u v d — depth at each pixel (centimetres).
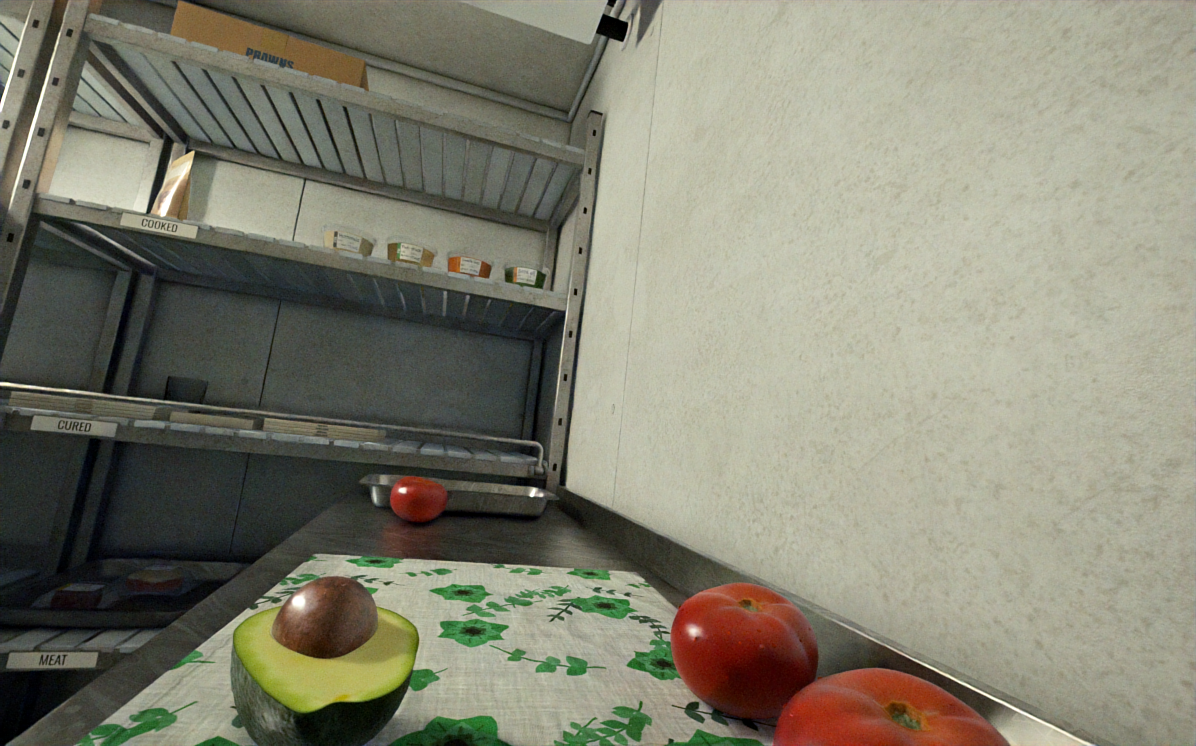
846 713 17.1
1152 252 21.4
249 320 135.6
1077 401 23.2
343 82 113.2
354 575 43.6
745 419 48.2
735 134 58.4
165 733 20.4
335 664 18.9
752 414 47.2
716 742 24.2
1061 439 23.6
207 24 105.2
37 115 89.8
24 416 85.0
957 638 26.7
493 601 40.9
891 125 36.2
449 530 67.9
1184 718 18.6
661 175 79.9
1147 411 20.9
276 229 139.8
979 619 25.8
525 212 154.3
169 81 109.8
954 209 30.5
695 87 71.9
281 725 16.0
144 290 125.9
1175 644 19.1
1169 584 19.5
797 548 39.0
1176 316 20.4
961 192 30.3
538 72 150.6
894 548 31.1
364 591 22.6
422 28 138.9
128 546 123.0
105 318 123.1
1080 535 22.4
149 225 92.8
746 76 57.9
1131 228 22.2
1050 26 26.8
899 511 31.1
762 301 48.4
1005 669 24.4
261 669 18.0
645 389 73.3
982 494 26.6
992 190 28.5
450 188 144.3
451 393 148.7
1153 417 20.7
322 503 136.0
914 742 16.1
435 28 138.4
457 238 154.0
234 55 100.2
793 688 24.9
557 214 148.6
